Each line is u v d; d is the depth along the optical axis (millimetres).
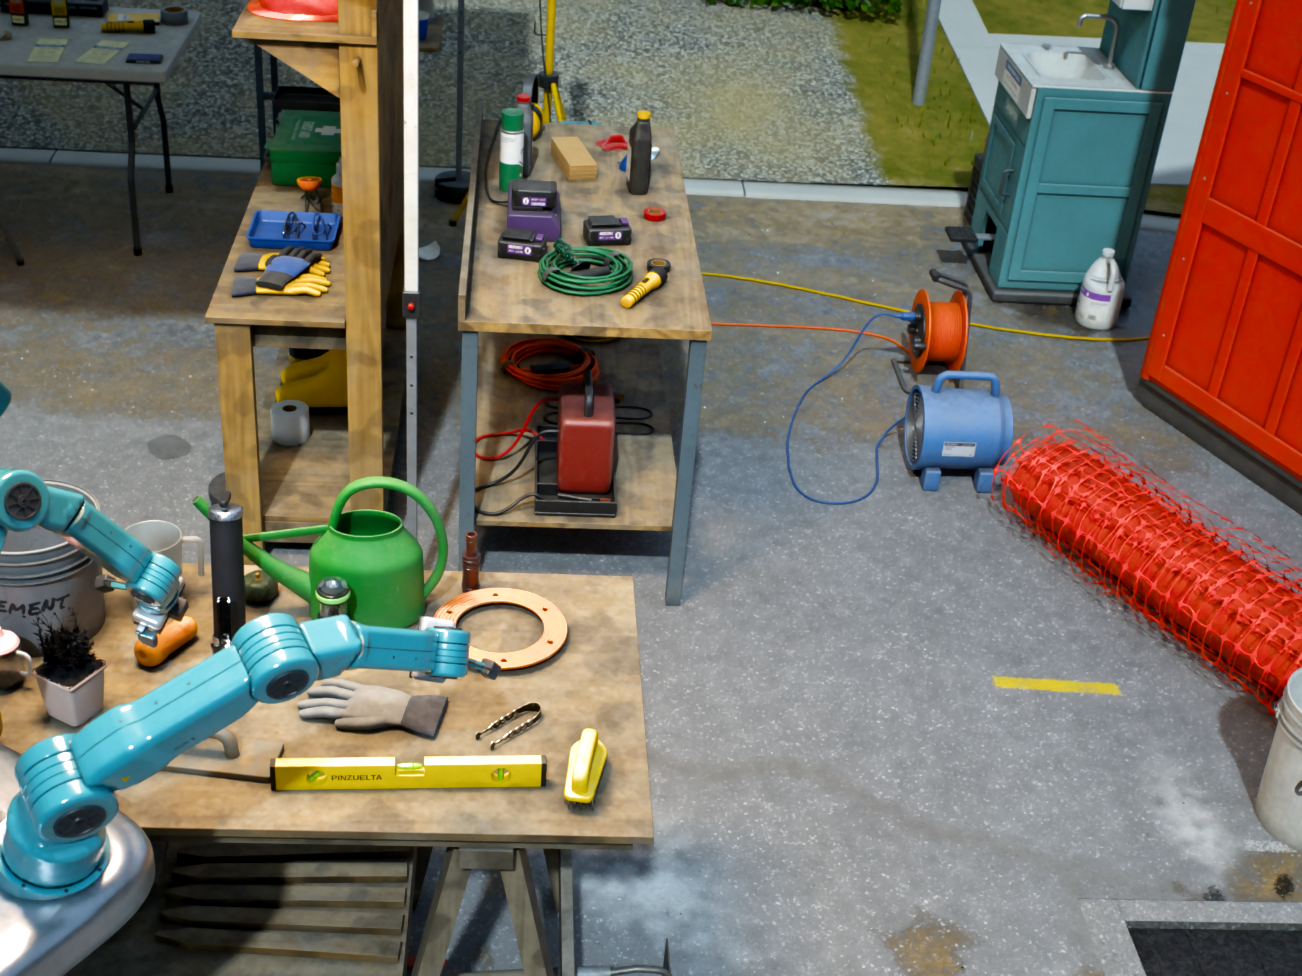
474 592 3257
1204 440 5634
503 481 4719
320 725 2922
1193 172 5422
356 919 3190
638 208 4861
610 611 3265
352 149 4066
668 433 5012
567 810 2780
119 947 3119
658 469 4830
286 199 4961
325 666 2234
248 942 3125
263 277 4393
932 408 5179
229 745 2798
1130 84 6184
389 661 2301
